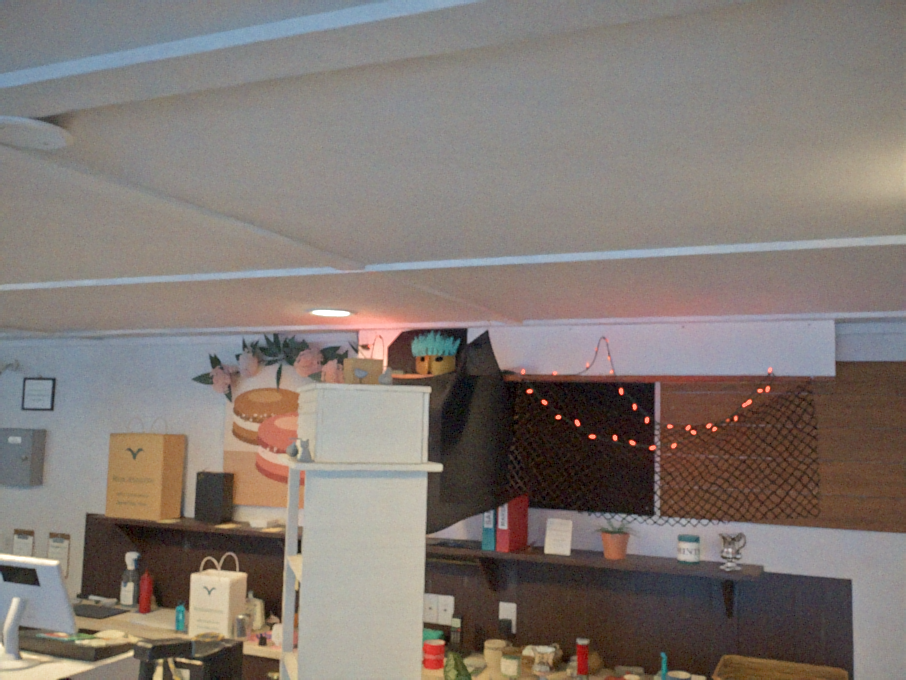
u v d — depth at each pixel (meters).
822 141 1.175
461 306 2.852
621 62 0.935
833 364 2.933
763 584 3.190
